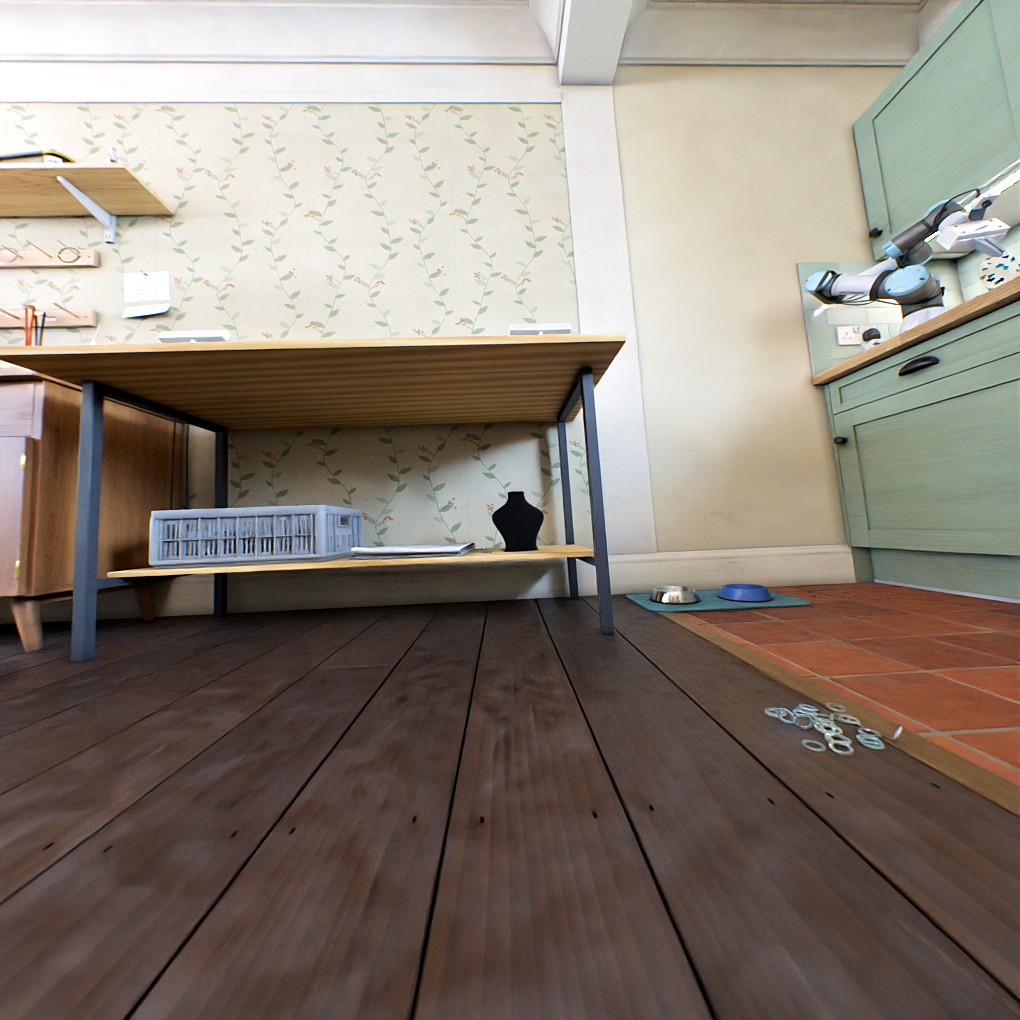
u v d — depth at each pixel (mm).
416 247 1439
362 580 1300
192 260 1404
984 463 985
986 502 986
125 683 682
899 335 1125
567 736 454
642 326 1442
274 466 1343
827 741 422
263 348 761
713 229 1490
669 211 1491
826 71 1576
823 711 486
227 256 1410
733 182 1513
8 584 868
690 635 825
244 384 933
